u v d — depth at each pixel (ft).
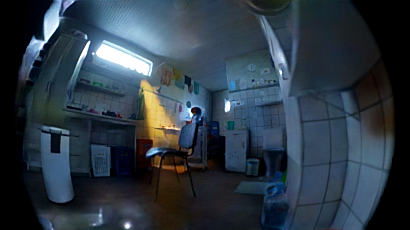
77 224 0.674
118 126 5.926
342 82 0.616
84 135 3.134
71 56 2.340
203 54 8.730
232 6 4.194
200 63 9.995
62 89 2.263
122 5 3.137
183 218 2.163
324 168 1.016
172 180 5.022
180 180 5.114
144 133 7.602
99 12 2.784
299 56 0.558
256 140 7.096
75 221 0.702
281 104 6.248
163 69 8.636
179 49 8.008
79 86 3.743
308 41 0.400
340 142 0.903
